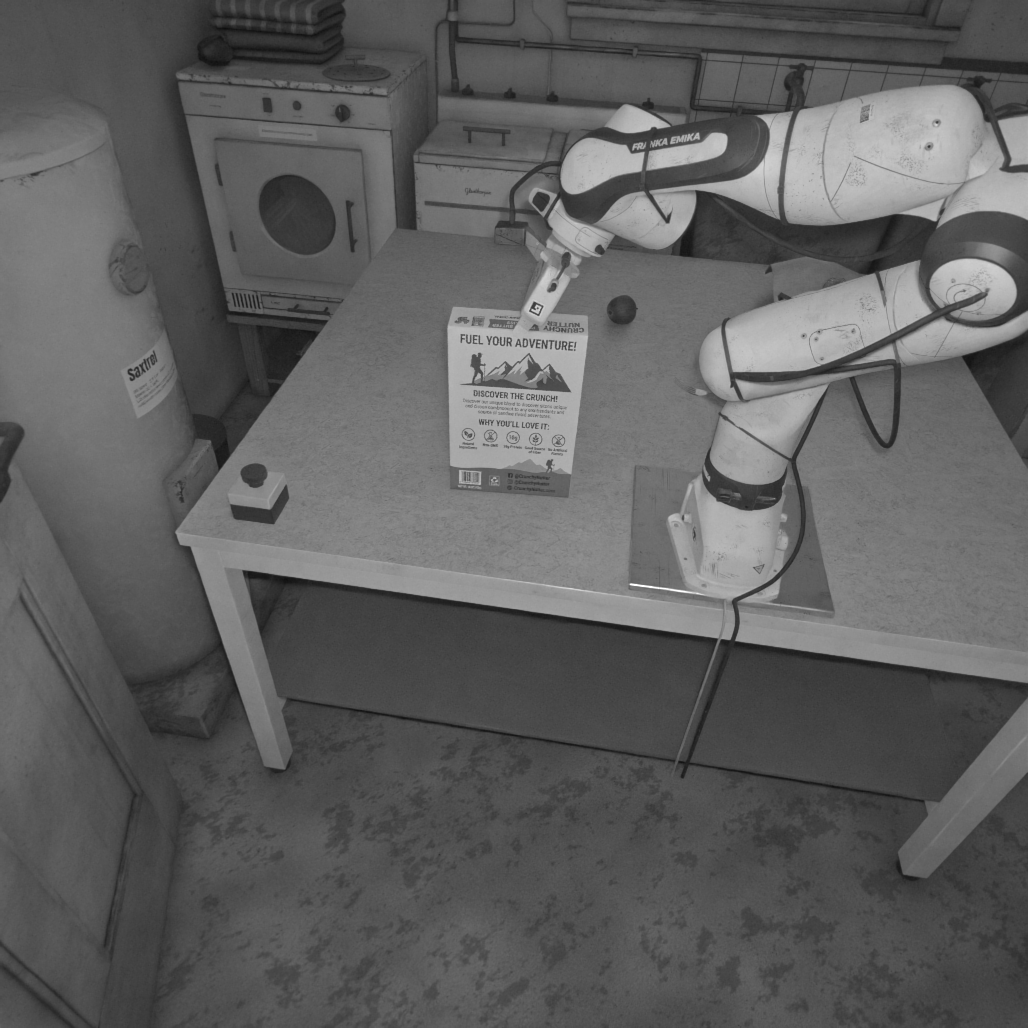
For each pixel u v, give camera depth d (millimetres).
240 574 1304
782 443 1037
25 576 1010
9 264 1103
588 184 842
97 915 1163
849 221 741
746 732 1523
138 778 1359
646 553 1169
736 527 1090
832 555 1201
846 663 1664
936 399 1565
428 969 1394
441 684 1582
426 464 1338
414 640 1667
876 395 1568
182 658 1737
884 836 1618
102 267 1211
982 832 1633
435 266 1962
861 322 830
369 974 1385
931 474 1371
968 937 1471
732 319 945
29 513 1037
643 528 1212
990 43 2211
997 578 1176
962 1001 1388
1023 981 1417
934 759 1493
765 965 1421
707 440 1425
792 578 1140
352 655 1630
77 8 1747
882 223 2056
